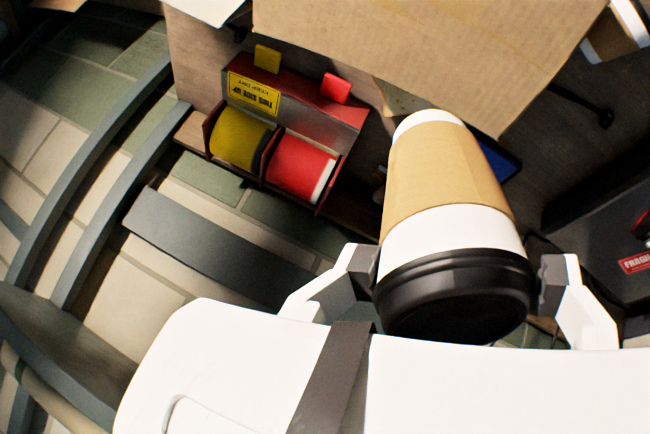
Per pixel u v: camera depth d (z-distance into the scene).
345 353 0.084
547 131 0.381
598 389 0.050
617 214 0.329
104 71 0.759
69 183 0.568
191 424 0.081
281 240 0.704
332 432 0.062
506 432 0.055
